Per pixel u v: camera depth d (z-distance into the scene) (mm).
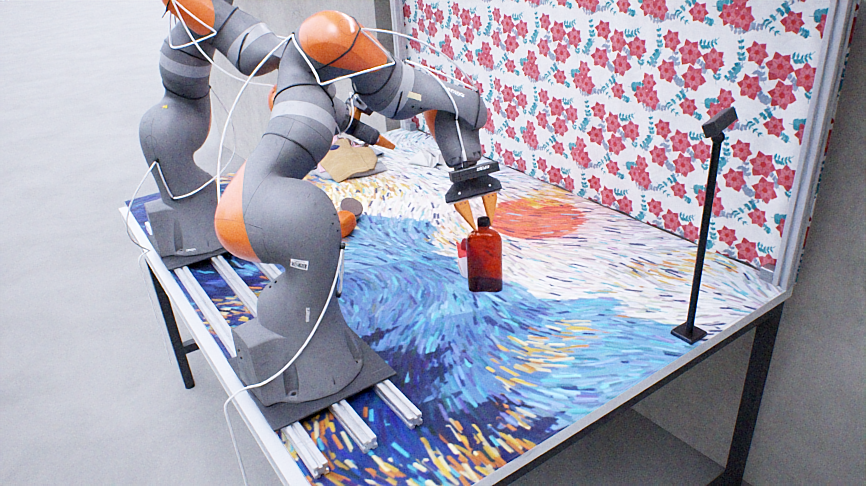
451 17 2547
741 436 1903
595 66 2012
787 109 1551
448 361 1477
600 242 1939
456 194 1629
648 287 1703
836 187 1662
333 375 1339
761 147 1640
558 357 1466
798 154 1555
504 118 2462
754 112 1620
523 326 1581
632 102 1942
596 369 1420
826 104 1421
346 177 2487
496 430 1274
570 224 2058
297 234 1188
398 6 2792
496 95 2459
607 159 2094
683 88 1774
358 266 1897
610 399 1333
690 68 1736
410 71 1509
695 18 1675
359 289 1781
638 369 1411
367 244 2018
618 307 1629
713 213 1809
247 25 1608
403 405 1318
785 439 2038
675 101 1808
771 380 2011
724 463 2279
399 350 1525
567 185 2300
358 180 2501
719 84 1679
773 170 1632
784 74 1533
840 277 1729
